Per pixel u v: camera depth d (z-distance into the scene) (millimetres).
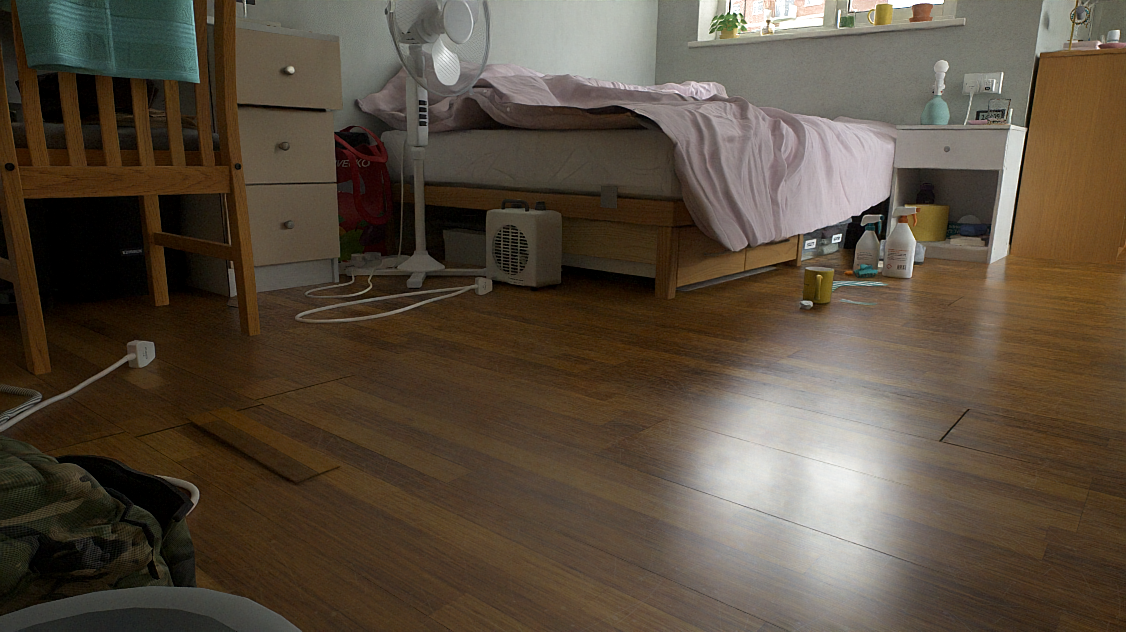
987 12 3200
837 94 3653
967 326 1869
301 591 698
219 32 1505
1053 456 1054
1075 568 764
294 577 720
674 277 2141
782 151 2367
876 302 2158
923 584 729
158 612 309
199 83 1503
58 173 1333
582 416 1176
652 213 2125
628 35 4029
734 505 887
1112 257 3076
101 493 518
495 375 1382
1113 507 901
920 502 904
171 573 565
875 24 3481
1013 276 2699
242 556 755
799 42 3729
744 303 2105
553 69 3609
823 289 2108
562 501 888
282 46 1984
